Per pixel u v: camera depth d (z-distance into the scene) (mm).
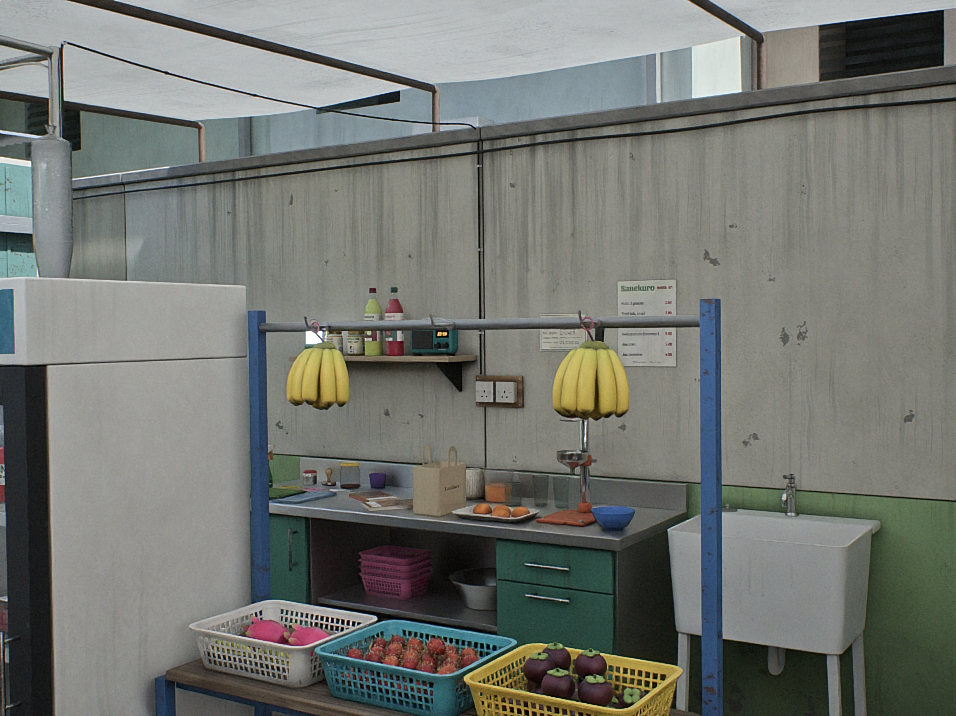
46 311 2062
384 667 1965
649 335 4083
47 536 2069
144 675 2268
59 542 2088
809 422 3776
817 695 3788
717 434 1901
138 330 2251
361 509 4107
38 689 2053
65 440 2099
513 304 4401
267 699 2088
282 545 4288
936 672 3576
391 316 4548
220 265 5277
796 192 3778
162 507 2309
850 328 3693
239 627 2508
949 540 3544
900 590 3630
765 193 3836
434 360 4350
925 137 3548
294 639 2237
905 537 3617
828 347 3734
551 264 4302
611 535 3536
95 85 4304
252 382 2483
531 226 4346
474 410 4515
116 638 2206
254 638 2295
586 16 3482
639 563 3688
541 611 3667
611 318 2004
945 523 3549
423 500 3963
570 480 4235
